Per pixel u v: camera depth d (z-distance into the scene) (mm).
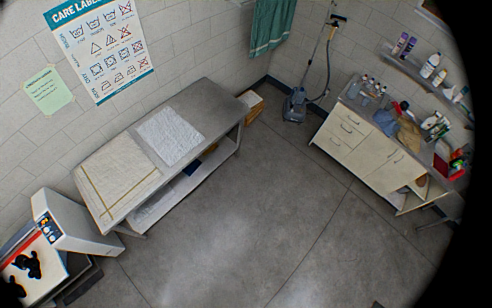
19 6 565
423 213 1883
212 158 2144
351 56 1879
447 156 1328
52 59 854
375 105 1684
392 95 1748
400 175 1623
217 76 2117
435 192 1409
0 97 716
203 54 1740
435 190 1426
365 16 1505
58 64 897
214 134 1543
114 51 1115
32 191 1175
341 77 2129
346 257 1727
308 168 2306
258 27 1532
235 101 1733
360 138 1810
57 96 996
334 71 2154
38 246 949
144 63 1343
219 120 1618
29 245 943
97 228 1512
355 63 1891
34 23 672
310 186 2181
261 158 2387
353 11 1563
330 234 1874
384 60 1617
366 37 1627
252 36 1618
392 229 1832
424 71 1243
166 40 1358
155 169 1373
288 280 1652
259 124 2668
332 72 2183
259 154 2417
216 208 2063
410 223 1840
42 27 716
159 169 1366
